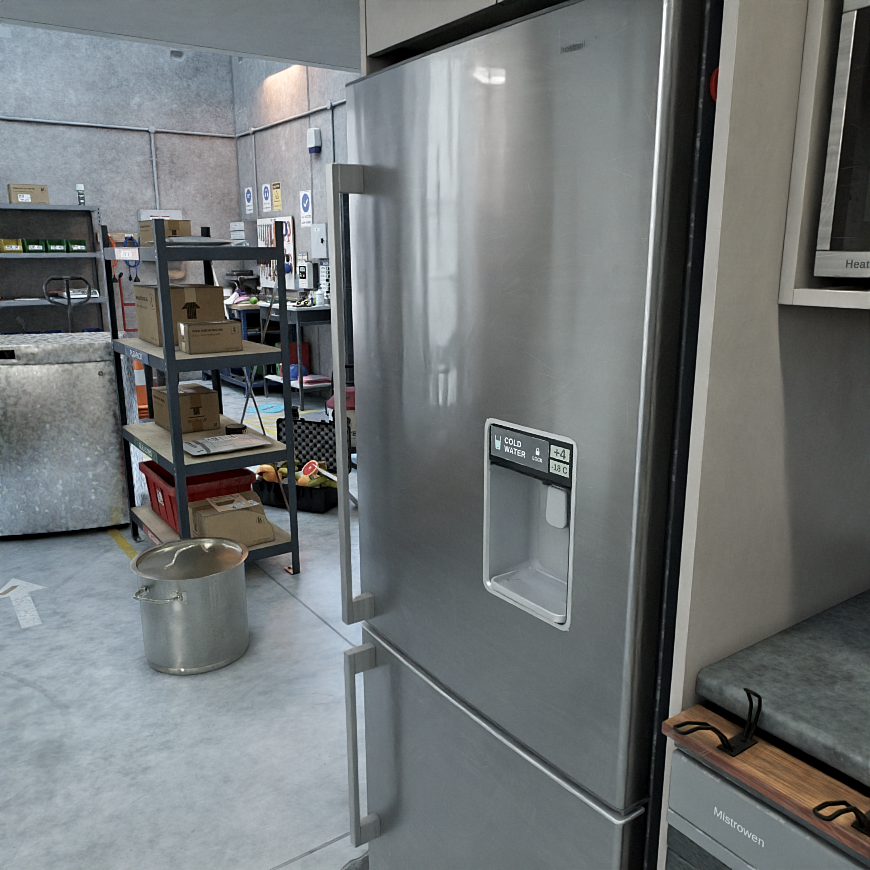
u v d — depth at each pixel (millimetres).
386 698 1483
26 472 3788
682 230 845
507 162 985
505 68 963
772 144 834
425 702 1354
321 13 3565
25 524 3844
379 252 1275
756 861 856
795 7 811
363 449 1424
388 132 1201
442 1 1136
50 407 3748
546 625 1055
